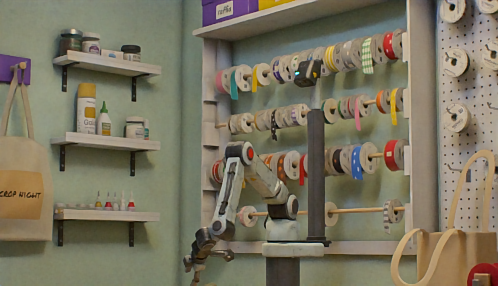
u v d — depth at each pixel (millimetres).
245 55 3142
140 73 3193
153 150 3198
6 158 2793
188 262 2292
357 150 2571
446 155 2438
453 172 2436
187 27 3415
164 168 3331
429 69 2483
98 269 3098
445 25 2472
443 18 2405
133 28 3280
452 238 2131
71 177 3051
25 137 2863
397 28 2623
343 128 2760
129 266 3189
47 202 2890
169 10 3404
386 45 2507
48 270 2963
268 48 3052
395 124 2472
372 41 2551
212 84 3121
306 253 2453
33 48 2987
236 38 3147
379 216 2624
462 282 2100
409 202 2543
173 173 3358
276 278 2463
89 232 3084
